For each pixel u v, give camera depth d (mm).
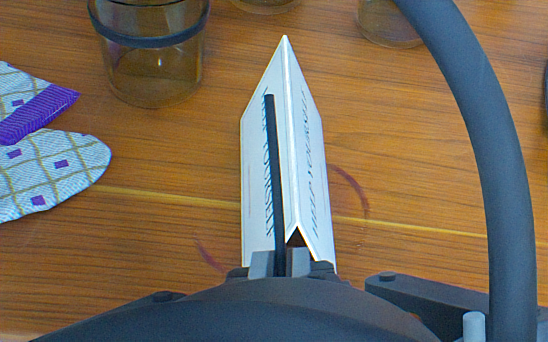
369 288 224
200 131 575
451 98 647
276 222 263
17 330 452
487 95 117
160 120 575
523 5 752
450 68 117
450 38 115
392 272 229
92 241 499
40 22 619
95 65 600
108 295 476
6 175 510
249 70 626
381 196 565
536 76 685
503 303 113
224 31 651
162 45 540
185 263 500
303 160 499
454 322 205
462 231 557
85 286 477
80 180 518
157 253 501
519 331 112
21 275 474
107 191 526
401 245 540
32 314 459
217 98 600
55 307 465
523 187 117
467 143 616
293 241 526
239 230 524
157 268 494
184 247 508
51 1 638
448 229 556
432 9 114
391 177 579
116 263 491
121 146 553
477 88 116
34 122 539
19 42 601
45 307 464
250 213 516
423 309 212
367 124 610
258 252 264
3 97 553
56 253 488
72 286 476
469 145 615
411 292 216
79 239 498
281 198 264
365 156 588
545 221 577
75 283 477
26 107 549
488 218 117
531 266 115
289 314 95
